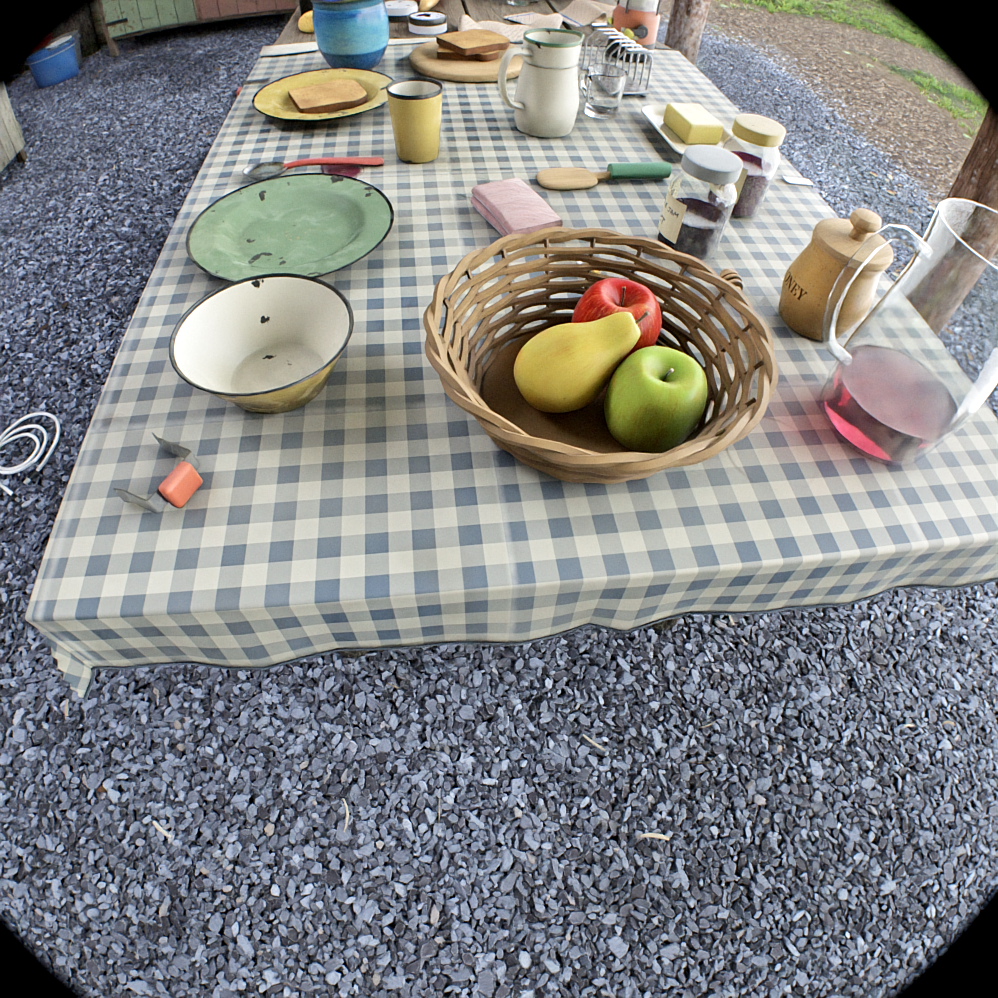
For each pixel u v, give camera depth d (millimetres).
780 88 3059
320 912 858
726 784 992
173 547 390
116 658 414
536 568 391
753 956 835
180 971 791
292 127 775
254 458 436
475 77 876
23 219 2017
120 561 382
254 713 1035
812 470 448
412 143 685
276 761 988
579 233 481
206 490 418
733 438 355
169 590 372
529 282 490
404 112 650
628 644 1140
